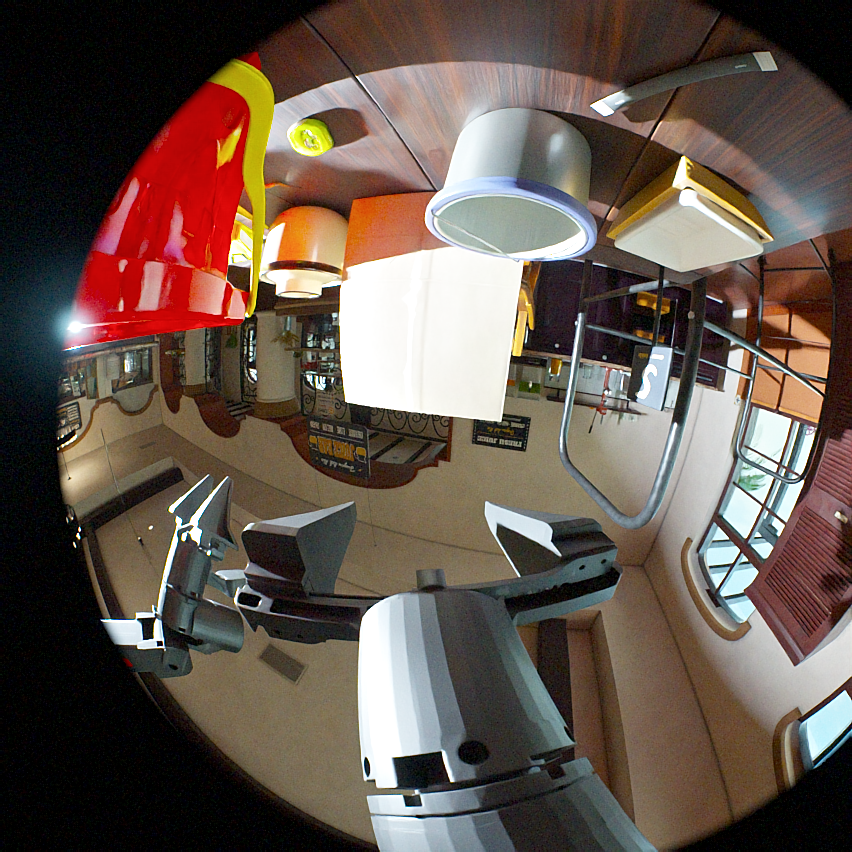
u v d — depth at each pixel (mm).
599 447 3036
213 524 158
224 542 153
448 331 268
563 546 109
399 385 291
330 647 1831
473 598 74
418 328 266
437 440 3605
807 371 1241
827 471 753
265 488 3508
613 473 3102
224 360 6300
